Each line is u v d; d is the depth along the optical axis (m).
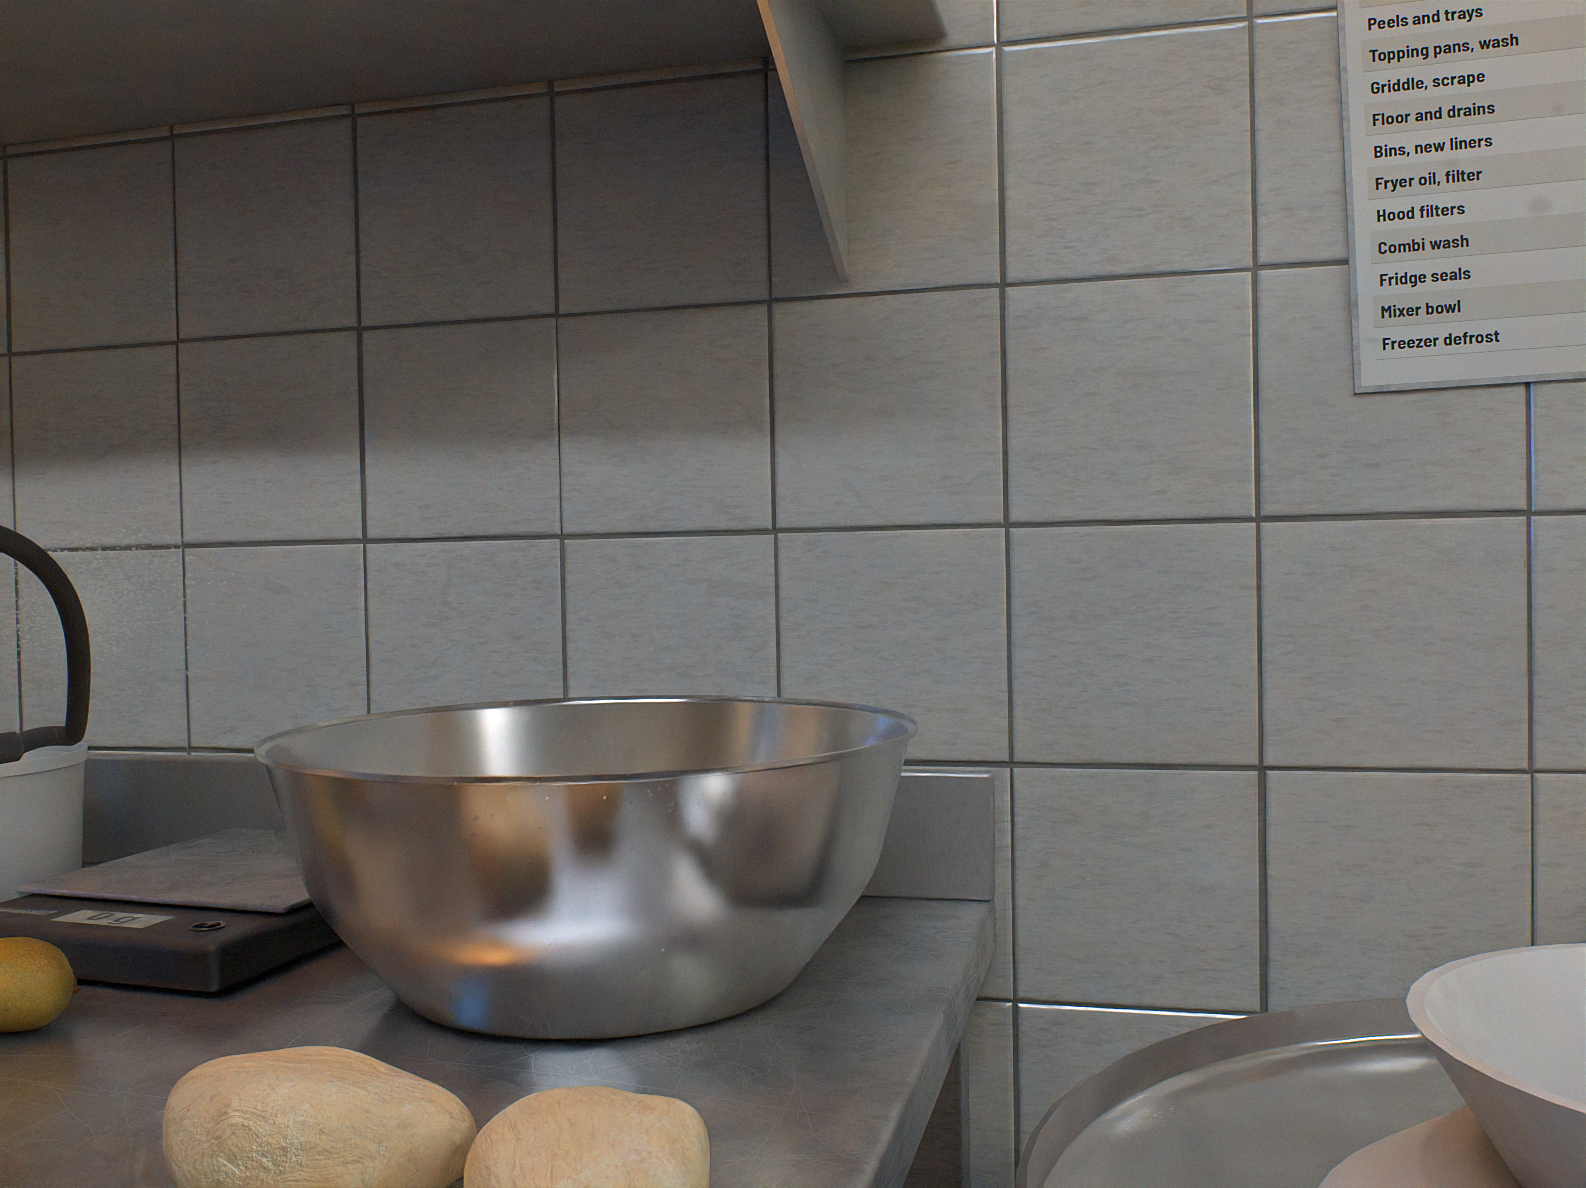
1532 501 0.811
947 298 0.890
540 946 0.587
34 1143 0.528
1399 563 0.828
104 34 0.844
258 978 0.739
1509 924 0.818
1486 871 0.821
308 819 0.620
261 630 1.019
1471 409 0.816
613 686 0.953
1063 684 0.879
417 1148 0.467
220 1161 0.447
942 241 0.890
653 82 0.937
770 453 0.923
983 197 0.883
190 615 1.034
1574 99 0.796
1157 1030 0.870
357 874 0.606
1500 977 0.562
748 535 0.928
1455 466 0.819
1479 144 0.809
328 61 0.900
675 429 0.937
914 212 0.894
